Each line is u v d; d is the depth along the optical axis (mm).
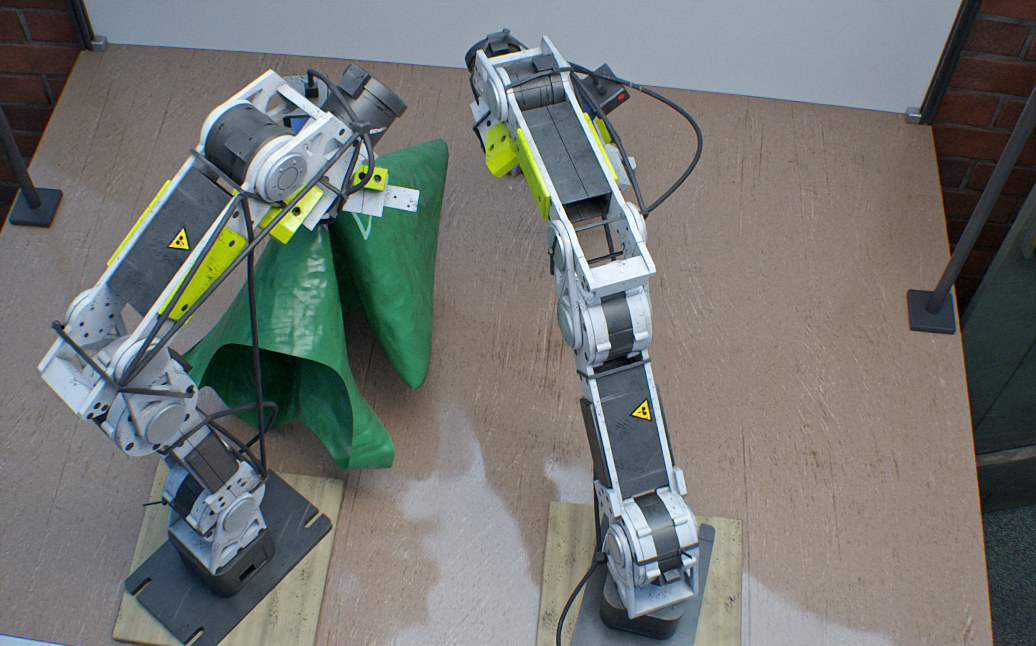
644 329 1117
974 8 1541
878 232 1614
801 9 1605
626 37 1682
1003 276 1591
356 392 1267
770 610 1307
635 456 1162
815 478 1401
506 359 1481
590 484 1389
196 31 1745
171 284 900
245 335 1199
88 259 1548
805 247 1595
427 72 1757
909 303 1537
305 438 1410
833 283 1563
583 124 1144
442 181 1424
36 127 2064
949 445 1430
